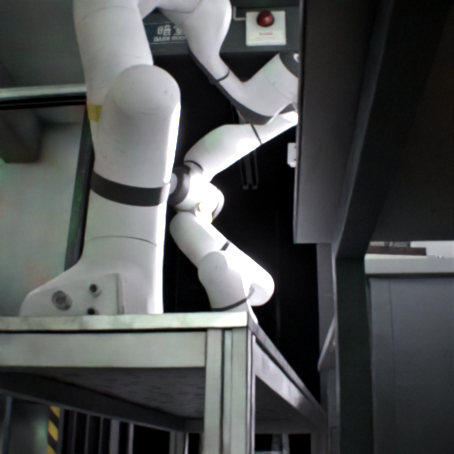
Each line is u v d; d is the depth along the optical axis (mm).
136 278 782
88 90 941
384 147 527
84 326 611
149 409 1415
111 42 905
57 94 3769
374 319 1011
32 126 5087
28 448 4307
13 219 5010
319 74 498
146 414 1391
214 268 1516
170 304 4413
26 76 4649
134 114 805
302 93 529
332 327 1445
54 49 4336
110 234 803
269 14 2589
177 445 1656
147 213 827
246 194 4582
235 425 542
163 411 1485
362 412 731
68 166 5144
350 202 638
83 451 2209
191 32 1175
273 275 4620
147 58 941
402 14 368
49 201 5038
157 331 602
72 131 5271
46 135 5284
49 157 5197
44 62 4483
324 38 454
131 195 814
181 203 1745
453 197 712
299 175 674
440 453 924
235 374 559
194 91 3344
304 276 4595
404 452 931
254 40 2598
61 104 3815
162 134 834
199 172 1773
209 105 3472
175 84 838
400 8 363
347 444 718
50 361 607
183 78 3231
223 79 1265
